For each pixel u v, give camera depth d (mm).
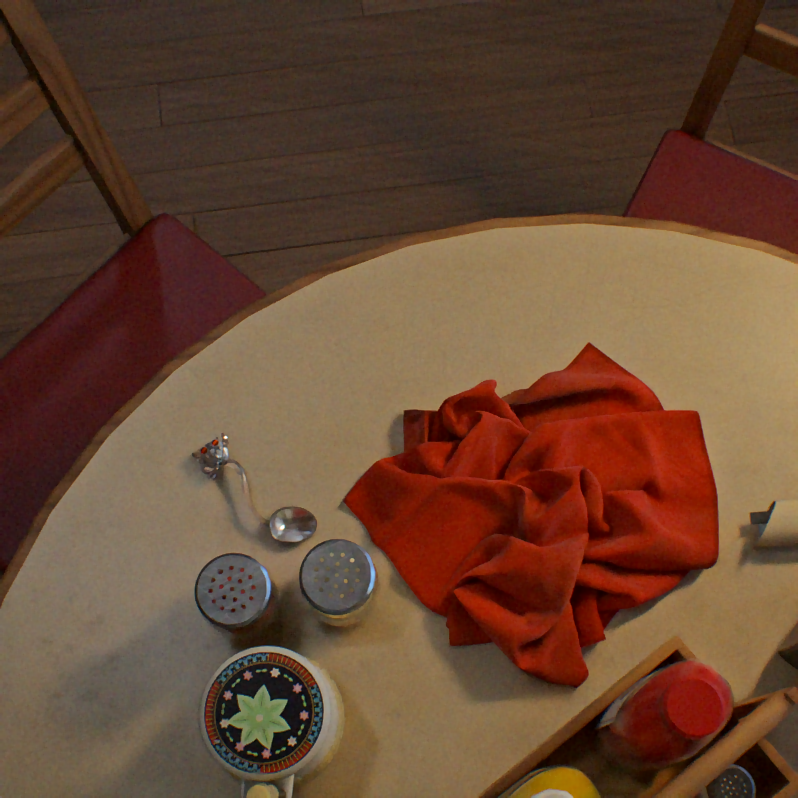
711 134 1996
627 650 983
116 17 2081
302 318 1078
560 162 1982
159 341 1389
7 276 1927
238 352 1069
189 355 1068
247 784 879
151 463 1037
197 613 996
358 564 925
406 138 1999
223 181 1977
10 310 1909
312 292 1086
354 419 1048
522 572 963
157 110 2021
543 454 1016
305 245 1940
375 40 2061
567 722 955
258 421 1048
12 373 1383
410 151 1992
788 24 2062
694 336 1069
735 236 1100
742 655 981
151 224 1445
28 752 962
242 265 1930
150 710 972
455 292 1085
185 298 1406
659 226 1103
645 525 982
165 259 1425
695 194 1444
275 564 1008
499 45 2055
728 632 987
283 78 2039
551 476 997
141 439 1044
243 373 1062
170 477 1033
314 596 917
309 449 1040
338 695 938
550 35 2061
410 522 1004
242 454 1039
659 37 2057
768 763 914
